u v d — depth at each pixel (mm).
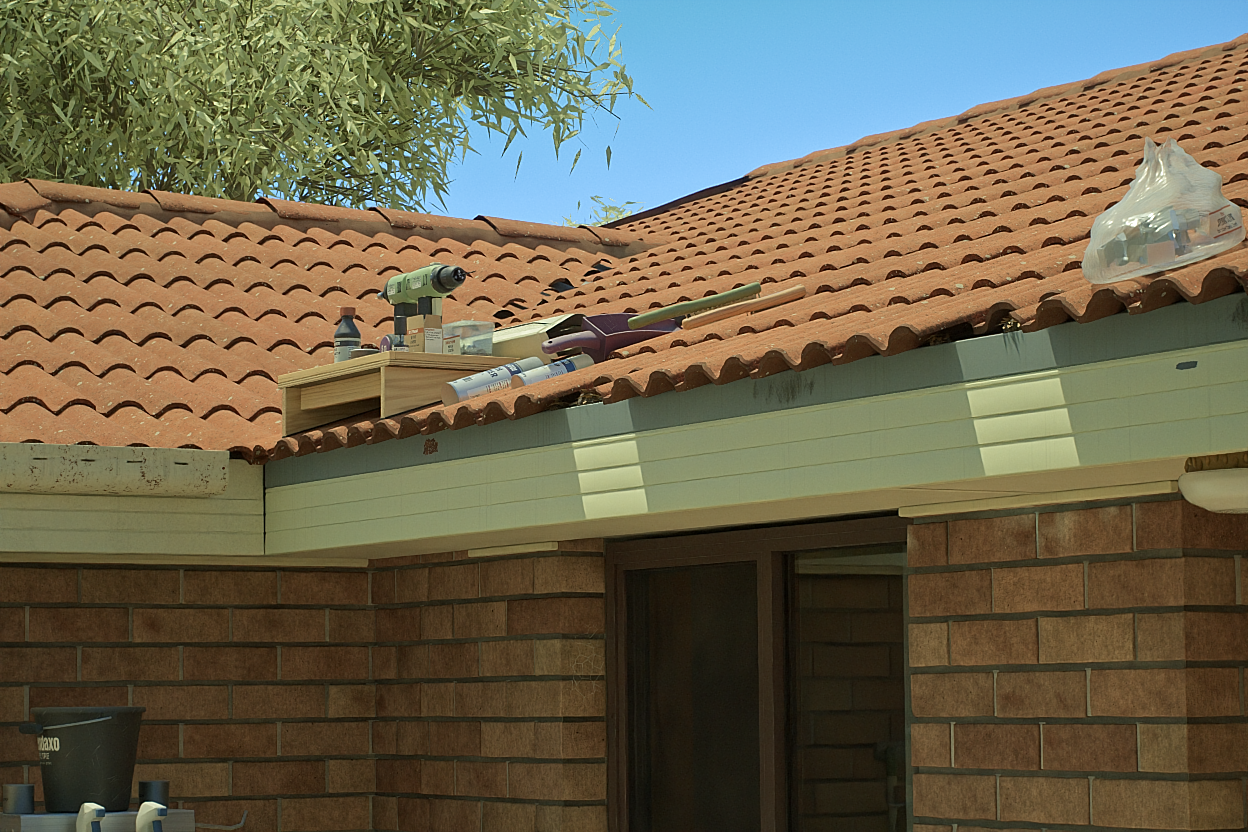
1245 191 4892
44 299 7544
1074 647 4914
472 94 38572
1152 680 4756
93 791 5895
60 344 7128
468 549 6679
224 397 6852
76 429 6263
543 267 9289
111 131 35767
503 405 5424
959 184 7859
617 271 8893
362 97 34617
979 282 4774
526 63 38275
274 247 8835
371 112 36413
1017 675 5037
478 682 6633
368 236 9280
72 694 6690
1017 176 7367
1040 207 6118
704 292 6742
